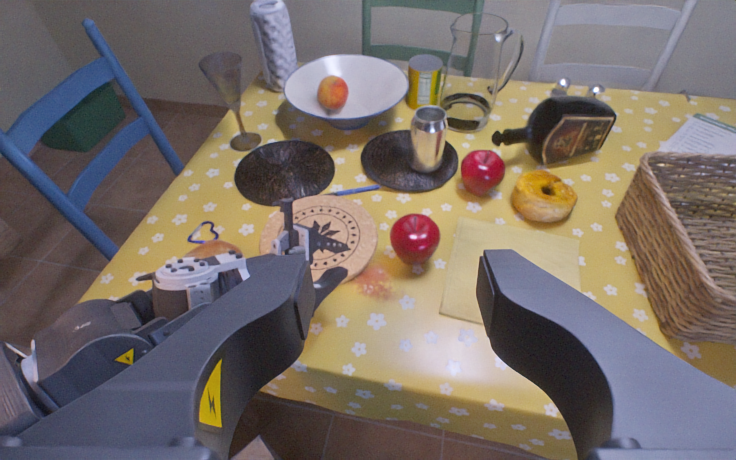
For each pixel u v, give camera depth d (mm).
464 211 708
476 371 518
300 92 869
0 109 1882
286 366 106
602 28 1527
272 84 962
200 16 1822
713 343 538
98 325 325
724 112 897
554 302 92
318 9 1691
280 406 1209
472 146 831
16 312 1441
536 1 1504
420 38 1695
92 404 74
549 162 764
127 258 651
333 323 567
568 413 89
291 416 1190
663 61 1112
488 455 1113
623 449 52
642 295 589
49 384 286
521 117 897
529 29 1582
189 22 1855
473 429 562
